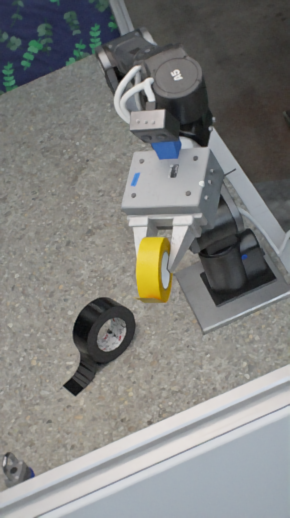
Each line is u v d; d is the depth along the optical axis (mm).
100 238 1629
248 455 574
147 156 1080
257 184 2854
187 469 566
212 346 1373
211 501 592
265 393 582
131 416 1327
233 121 3334
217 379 1326
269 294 1398
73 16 2029
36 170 1838
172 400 1324
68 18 2028
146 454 572
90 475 582
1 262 1667
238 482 588
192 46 3784
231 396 583
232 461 574
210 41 3768
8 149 1924
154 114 1011
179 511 590
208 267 1387
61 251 1636
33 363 1462
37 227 1707
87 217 1682
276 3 3818
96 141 1845
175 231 1035
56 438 1341
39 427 1365
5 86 2084
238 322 1390
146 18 4067
